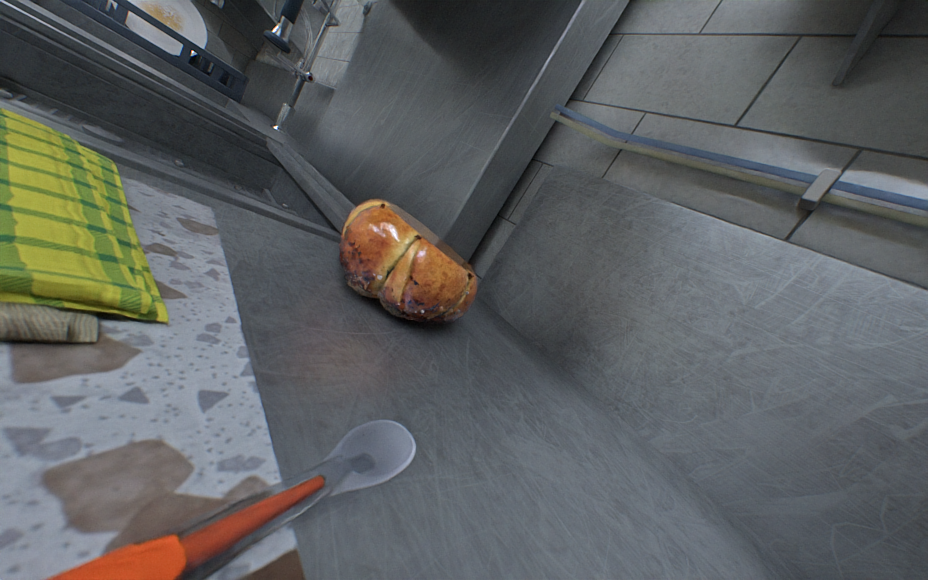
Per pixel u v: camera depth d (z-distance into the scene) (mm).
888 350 230
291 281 191
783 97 318
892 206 258
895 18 281
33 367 77
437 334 247
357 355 161
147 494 68
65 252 102
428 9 597
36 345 82
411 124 545
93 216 128
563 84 419
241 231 213
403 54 619
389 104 610
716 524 224
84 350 87
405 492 105
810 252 266
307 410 113
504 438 169
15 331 77
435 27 567
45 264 93
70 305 91
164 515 67
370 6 1042
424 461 122
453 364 215
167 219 172
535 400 240
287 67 1091
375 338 186
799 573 229
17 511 56
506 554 106
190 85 1072
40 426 68
